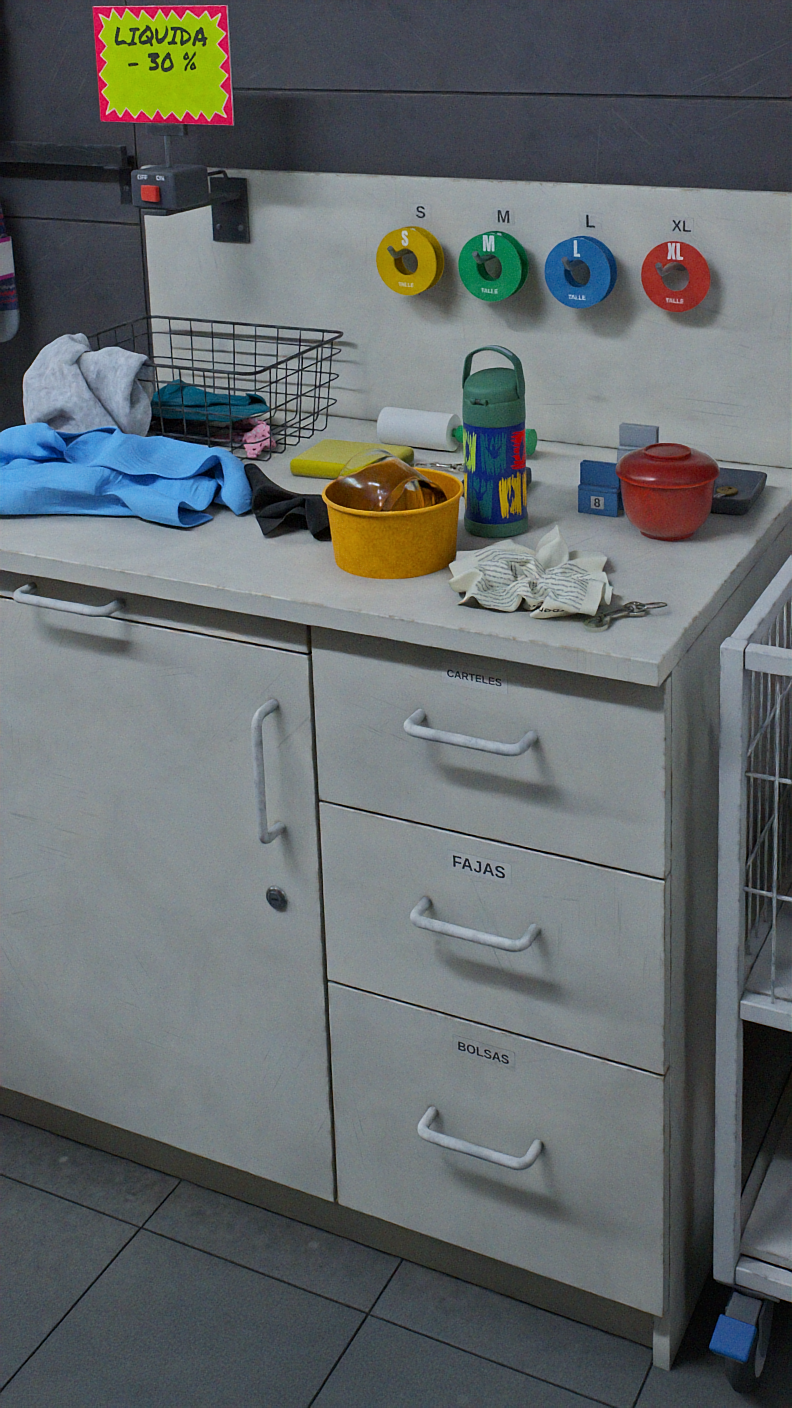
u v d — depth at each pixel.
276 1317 1.698
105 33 2.071
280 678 1.627
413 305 2.118
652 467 1.686
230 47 2.177
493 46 2.013
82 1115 1.945
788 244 1.886
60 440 1.855
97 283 2.357
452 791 1.566
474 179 2.053
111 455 1.838
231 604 1.606
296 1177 1.760
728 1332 1.543
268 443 2.039
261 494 1.807
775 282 1.902
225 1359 1.648
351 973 1.667
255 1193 1.848
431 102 2.065
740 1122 1.560
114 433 1.886
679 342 1.969
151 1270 1.763
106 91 2.090
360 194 2.118
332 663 1.596
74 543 1.739
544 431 2.074
